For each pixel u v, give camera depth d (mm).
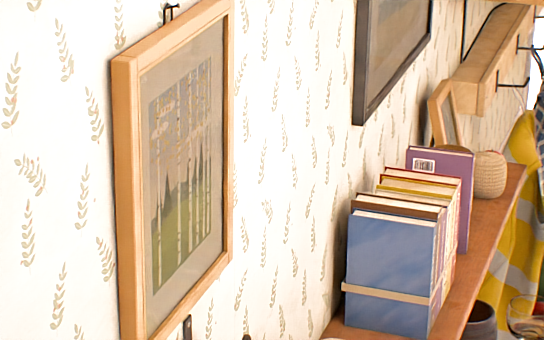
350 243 1773
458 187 1877
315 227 1692
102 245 1045
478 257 2033
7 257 894
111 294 1076
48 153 931
